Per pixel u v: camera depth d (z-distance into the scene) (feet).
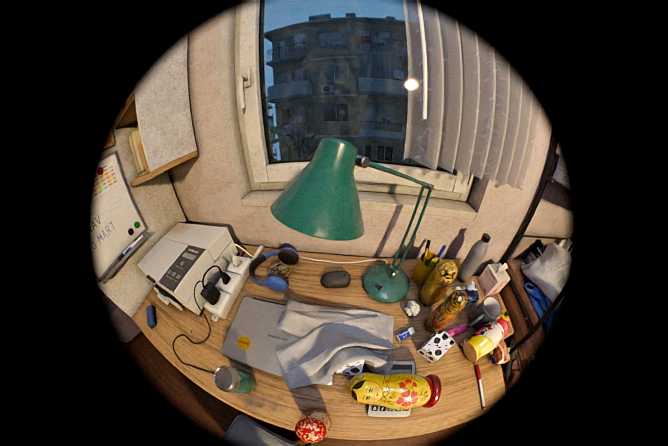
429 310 1.400
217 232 1.804
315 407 0.742
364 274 1.886
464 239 1.776
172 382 1.493
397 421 0.573
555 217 1.087
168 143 1.051
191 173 1.780
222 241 1.810
